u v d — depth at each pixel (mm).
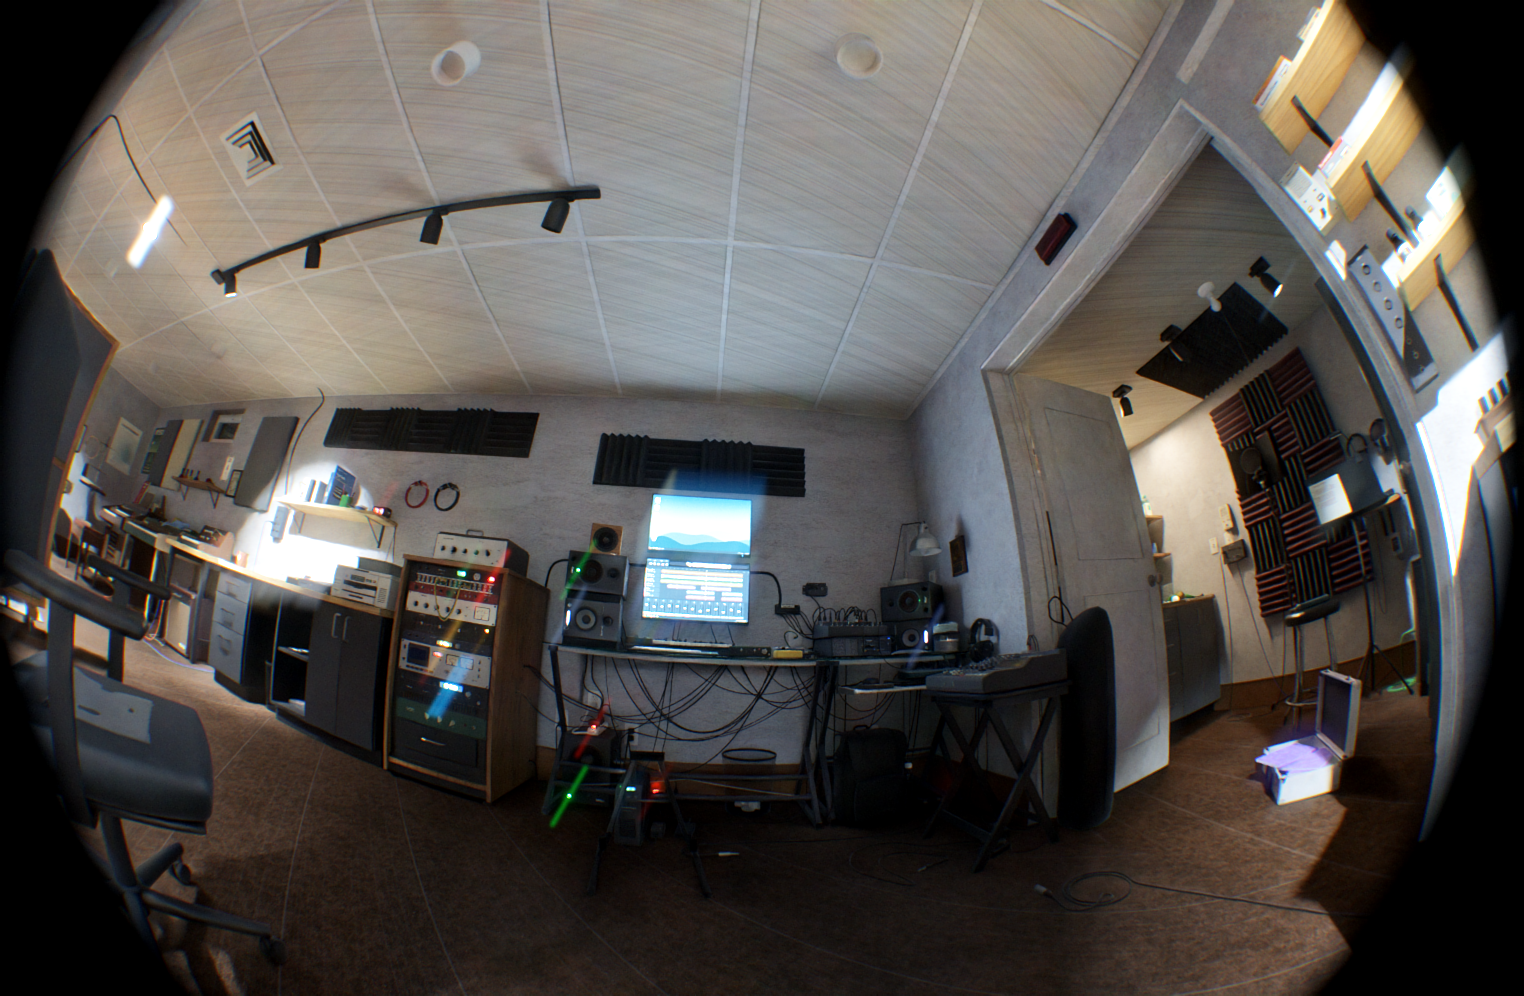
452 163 1133
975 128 1052
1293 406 1363
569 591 1882
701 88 1017
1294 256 906
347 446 2308
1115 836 852
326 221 1175
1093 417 1917
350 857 581
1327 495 961
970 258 1585
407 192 1193
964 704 1278
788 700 2096
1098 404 1965
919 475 2607
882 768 1547
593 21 767
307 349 1936
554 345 2195
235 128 529
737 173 1318
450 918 539
